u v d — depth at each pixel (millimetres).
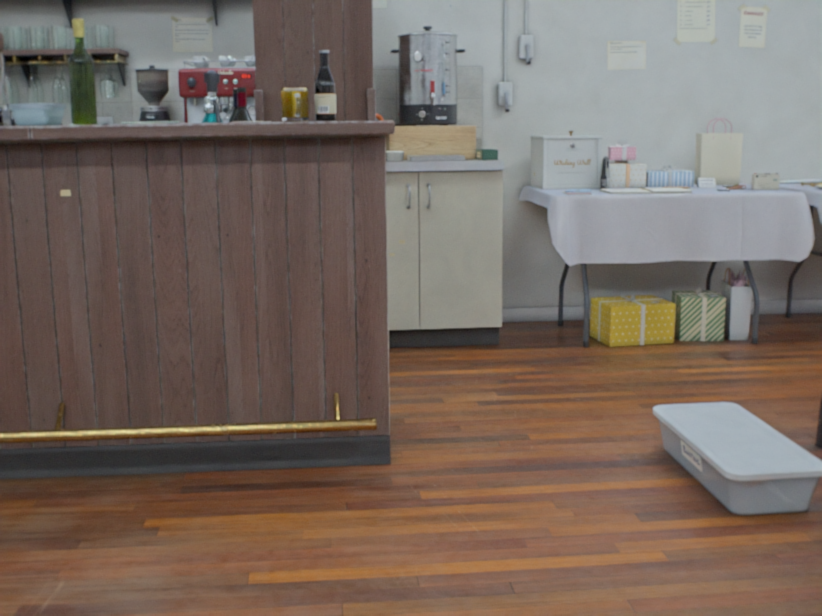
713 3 5059
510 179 5139
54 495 2869
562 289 5121
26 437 2866
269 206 2916
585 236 4466
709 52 5109
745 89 5166
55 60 4802
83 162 2839
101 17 4784
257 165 2889
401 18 4925
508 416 3602
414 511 2735
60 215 2862
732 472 2623
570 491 2869
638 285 5321
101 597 2246
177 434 2909
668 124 5163
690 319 4760
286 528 2628
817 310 5437
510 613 2160
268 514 2723
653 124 5155
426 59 4615
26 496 2862
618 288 5313
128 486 2939
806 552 2437
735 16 5085
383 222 2959
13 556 2460
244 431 2926
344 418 3067
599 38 5040
